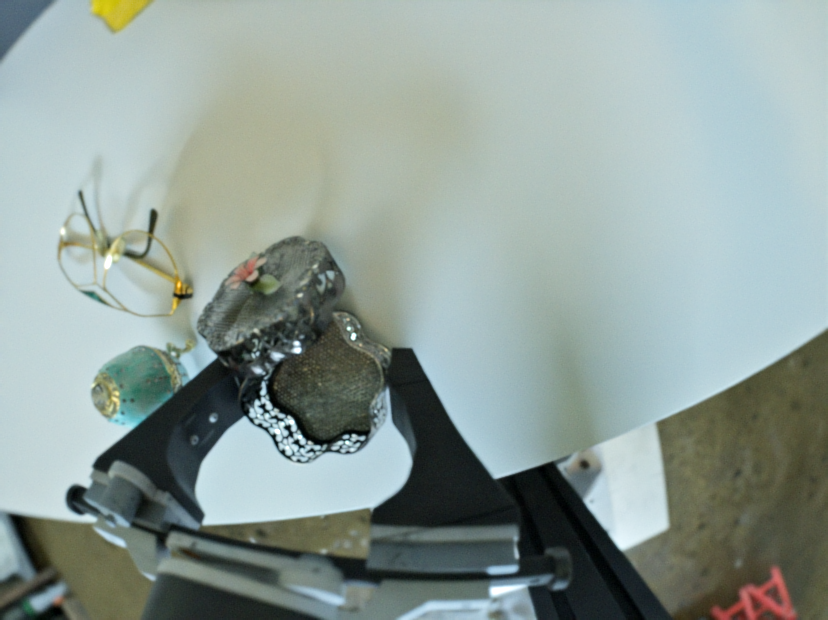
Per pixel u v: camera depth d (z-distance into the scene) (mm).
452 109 174
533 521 249
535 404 167
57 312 194
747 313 158
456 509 93
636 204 165
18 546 843
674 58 164
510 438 168
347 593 877
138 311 186
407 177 175
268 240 180
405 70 177
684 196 163
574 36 169
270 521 900
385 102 177
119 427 186
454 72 174
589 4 169
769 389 789
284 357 132
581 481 357
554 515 234
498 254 170
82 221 194
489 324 170
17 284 202
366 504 172
